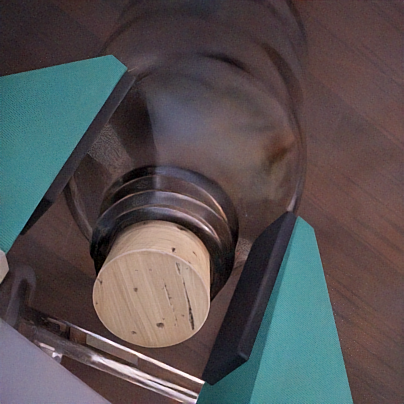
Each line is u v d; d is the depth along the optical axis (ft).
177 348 0.870
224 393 0.446
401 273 0.823
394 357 0.866
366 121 0.757
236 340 0.457
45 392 0.293
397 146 0.766
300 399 0.440
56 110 0.437
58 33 0.731
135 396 0.899
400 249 0.812
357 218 0.799
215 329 0.859
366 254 0.815
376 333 0.854
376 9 0.712
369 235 0.806
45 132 0.423
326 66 0.736
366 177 0.781
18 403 0.285
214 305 0.846
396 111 0.752
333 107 0.752
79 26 0.727
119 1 0.717
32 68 0.745
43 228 0.816
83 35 0.731
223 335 0.475
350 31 0.722
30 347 0.298
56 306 0.854
